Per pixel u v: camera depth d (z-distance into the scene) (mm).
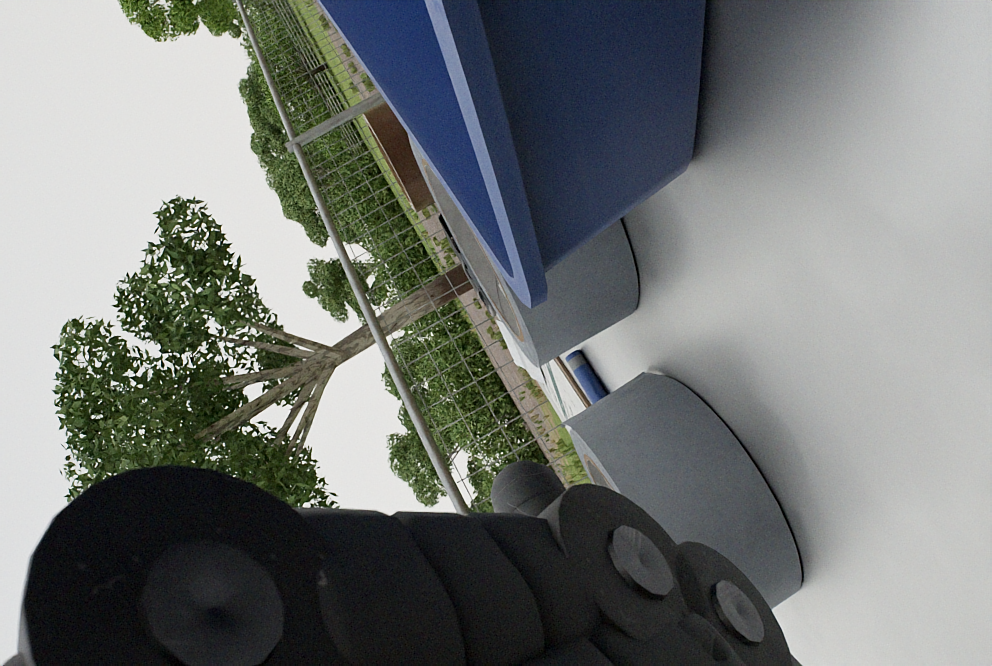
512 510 119
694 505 180
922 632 116
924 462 93
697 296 162
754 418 166
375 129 434
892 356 90
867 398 104
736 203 117
